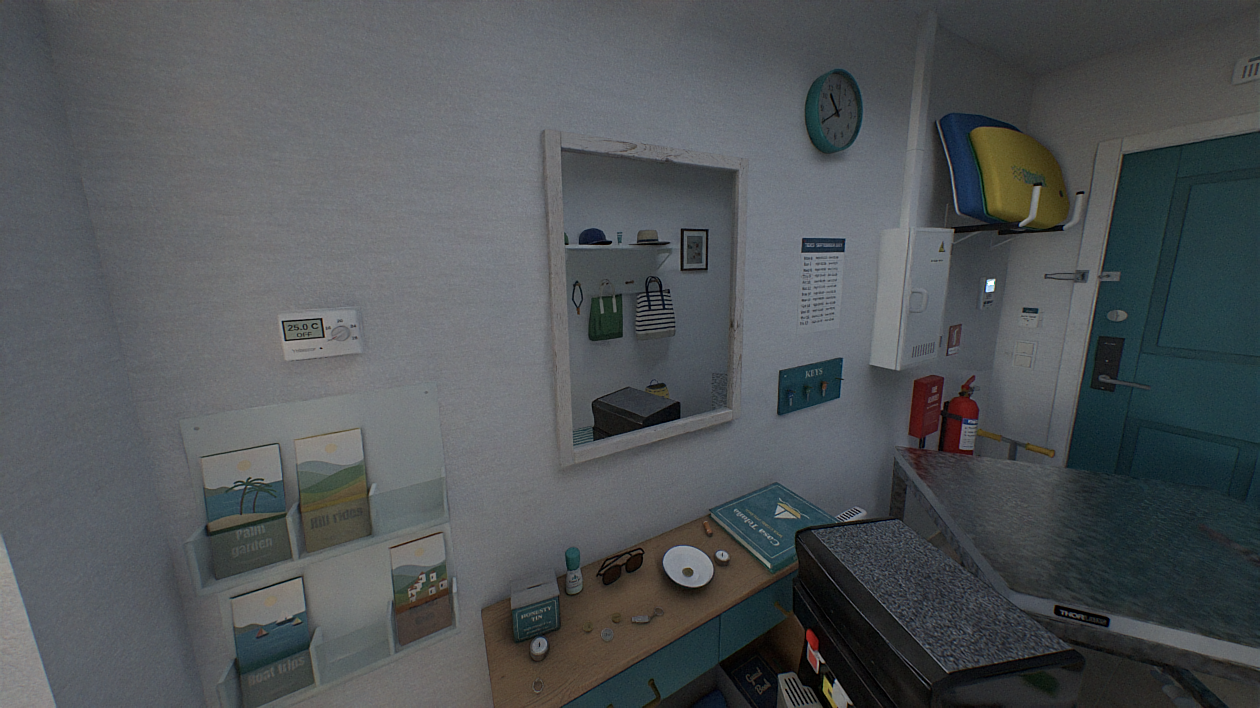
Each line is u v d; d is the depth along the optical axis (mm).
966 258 1705
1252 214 1345
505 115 733
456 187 710
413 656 789
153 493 569
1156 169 1510
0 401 386
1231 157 1368
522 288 793
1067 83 1696
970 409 1692
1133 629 803
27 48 447
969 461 1422
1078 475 1313
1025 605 870
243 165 572
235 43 551
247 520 608
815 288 1237
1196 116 1422
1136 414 1607
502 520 840
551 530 901
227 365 594
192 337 571
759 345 1151
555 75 766
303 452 641
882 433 1564
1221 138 1382
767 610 910
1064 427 1789
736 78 978
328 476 657
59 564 427
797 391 1244
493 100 720
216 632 631
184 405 577
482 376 778
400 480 725
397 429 711
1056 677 519
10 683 392
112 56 500
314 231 621
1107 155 1607
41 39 465
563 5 756
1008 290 1931
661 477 1039
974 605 606
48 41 474
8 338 398
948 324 1708
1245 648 742
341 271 645
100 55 495
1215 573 899
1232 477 1427
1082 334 1713
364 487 680
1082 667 523
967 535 1045
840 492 1474
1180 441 1519
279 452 627
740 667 1240
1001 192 1343
